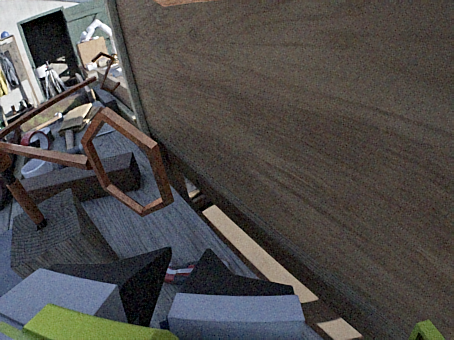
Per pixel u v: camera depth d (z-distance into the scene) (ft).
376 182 0.680
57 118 3.163
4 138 11.144
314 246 1.119
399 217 0.643
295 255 1.321
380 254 0.765
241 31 0.875
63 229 0.770
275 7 0.686
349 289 1.009
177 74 1.531
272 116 0.977
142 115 2.724
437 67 0.383
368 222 0.769
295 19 0.653
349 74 0.603
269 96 0.935
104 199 1.726
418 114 0.477
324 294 1.436
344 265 0.974
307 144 0.881
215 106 1.322
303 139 0.888
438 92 0.407
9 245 1.393
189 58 1.308
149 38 1.640
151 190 1.749
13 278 1.160
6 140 11.210
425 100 0.445
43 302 0.183
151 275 0.327
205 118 1.489
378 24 0.456
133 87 2.496
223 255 1.246
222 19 0.925
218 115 1.341
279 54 0.784
